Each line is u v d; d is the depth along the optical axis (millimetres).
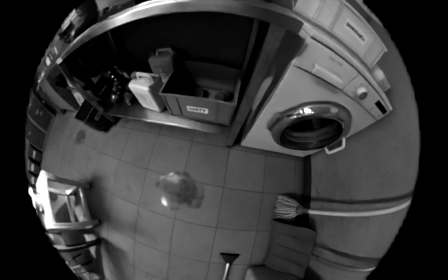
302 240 498
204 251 639
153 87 560
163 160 852
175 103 610
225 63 863
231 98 825
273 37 199
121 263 466
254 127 643
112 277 338
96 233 518
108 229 573
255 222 746
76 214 513
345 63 186
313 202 694
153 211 708
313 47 197
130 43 663
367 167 338
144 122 950
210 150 915
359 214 242
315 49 199
